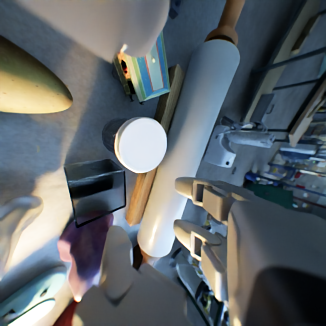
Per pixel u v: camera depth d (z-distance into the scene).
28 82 0.139
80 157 0.229
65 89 0.163
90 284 0.197
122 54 0.172
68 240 0.235
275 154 6.573
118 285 0.055
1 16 0.159
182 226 0.144
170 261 2.551
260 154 4.759
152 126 0.193
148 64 0.171
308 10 2.174
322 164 10.974
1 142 0.177
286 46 2.195
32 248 0.235
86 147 0.230
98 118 0.228
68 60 0.190
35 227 0.226
